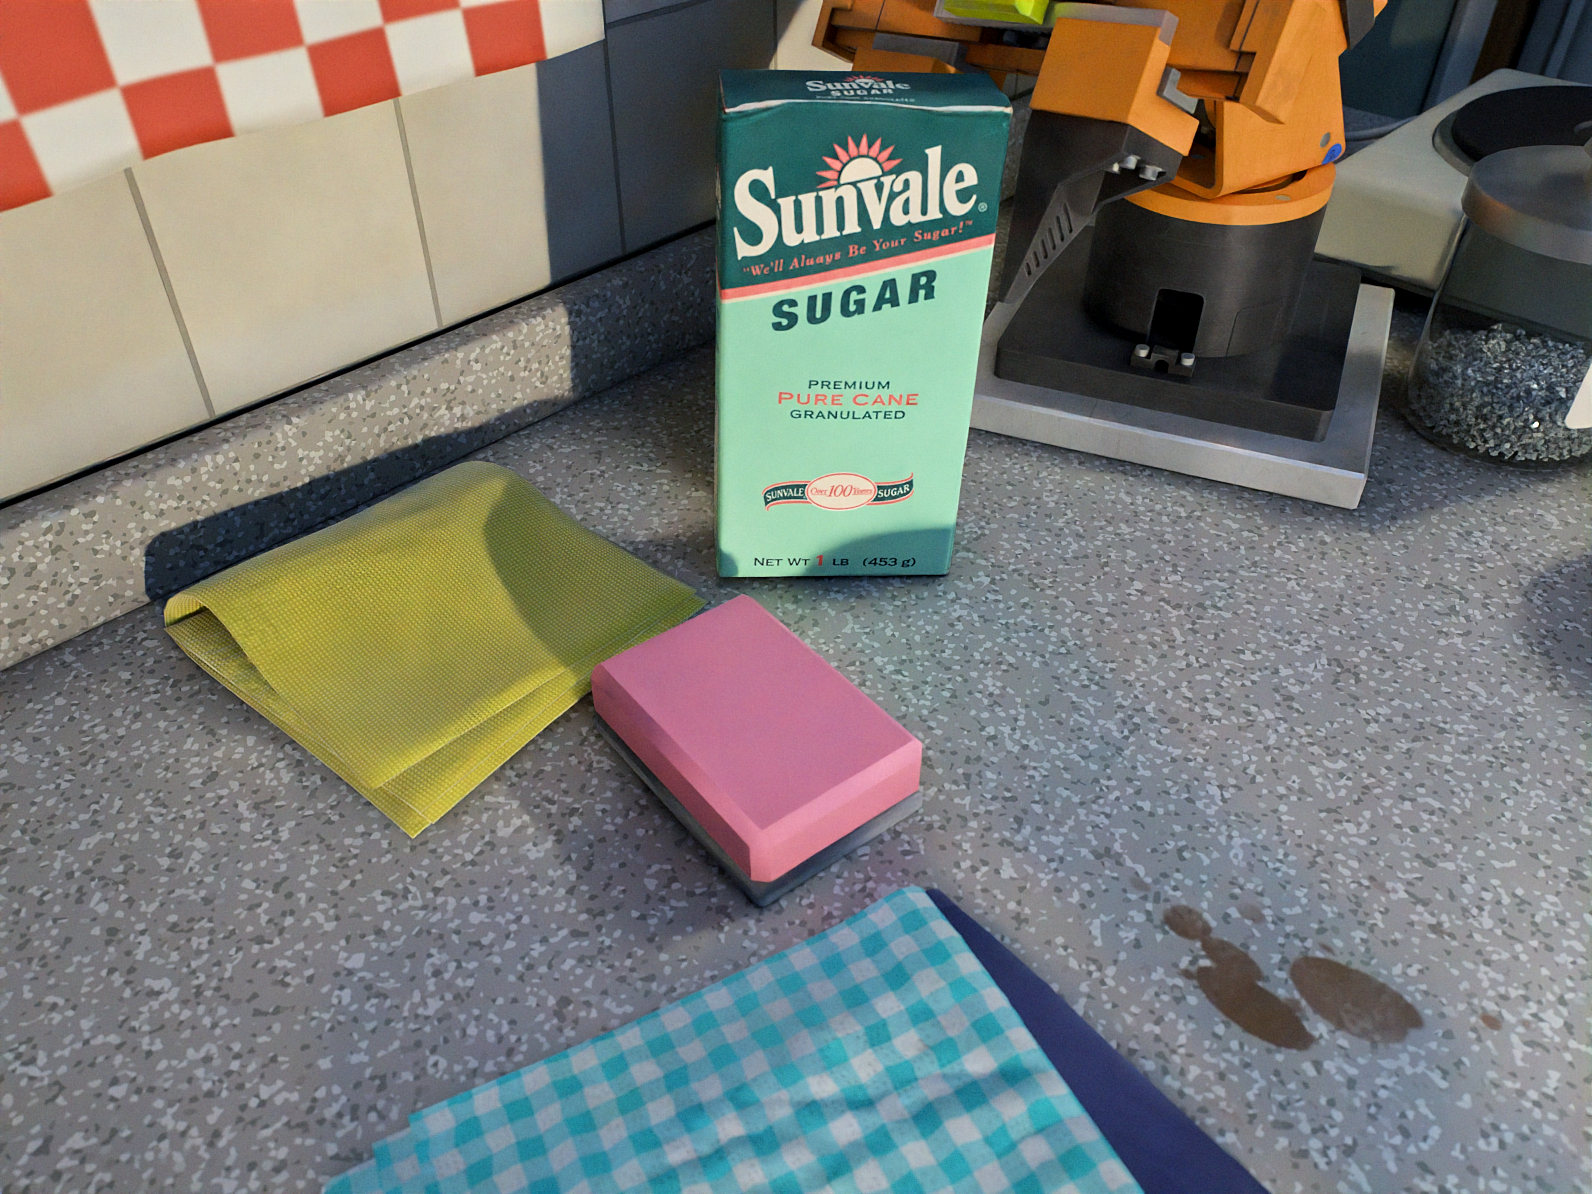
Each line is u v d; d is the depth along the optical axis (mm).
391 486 536
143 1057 341
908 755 385
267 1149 322
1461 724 435
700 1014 342
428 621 457
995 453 562
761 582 493
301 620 449
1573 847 396
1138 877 386
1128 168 407
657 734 391
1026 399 562
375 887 382
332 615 453
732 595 487
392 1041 344
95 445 460
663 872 386
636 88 561
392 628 455
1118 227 552
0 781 415
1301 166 532
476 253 539
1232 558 505
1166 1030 347
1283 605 483
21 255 416
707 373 614
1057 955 364
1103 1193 296
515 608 466
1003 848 394
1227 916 375
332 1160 319
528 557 484
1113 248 559
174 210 444
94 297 438
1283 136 515
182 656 460
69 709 440
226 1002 353
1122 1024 348
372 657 447
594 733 431
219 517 485
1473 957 365
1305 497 532
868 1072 323
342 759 412
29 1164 320
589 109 548
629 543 511
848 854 392
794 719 394
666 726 391
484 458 558
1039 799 409
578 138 550
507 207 540
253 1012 351
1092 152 402
